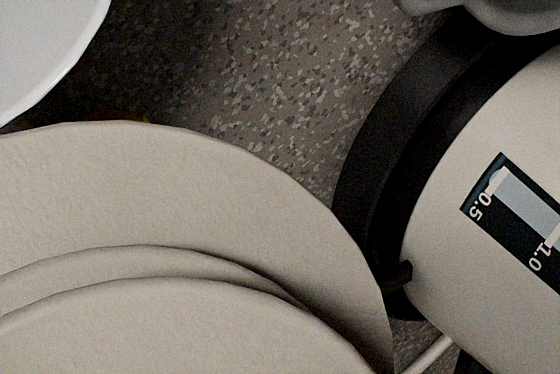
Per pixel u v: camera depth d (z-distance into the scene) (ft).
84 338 0.227
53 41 0.961
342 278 0.290
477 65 1.636
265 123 1.556
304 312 0.244
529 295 1.562
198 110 1.468
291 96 1.553
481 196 1.590
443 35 1.626
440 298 1.688
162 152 0.266
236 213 0.273
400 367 2.188
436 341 2.196
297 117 1.586
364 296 0.295
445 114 1.633
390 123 1.636
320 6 1.481
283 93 1.541
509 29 1.122
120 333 0.228
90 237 0.259
